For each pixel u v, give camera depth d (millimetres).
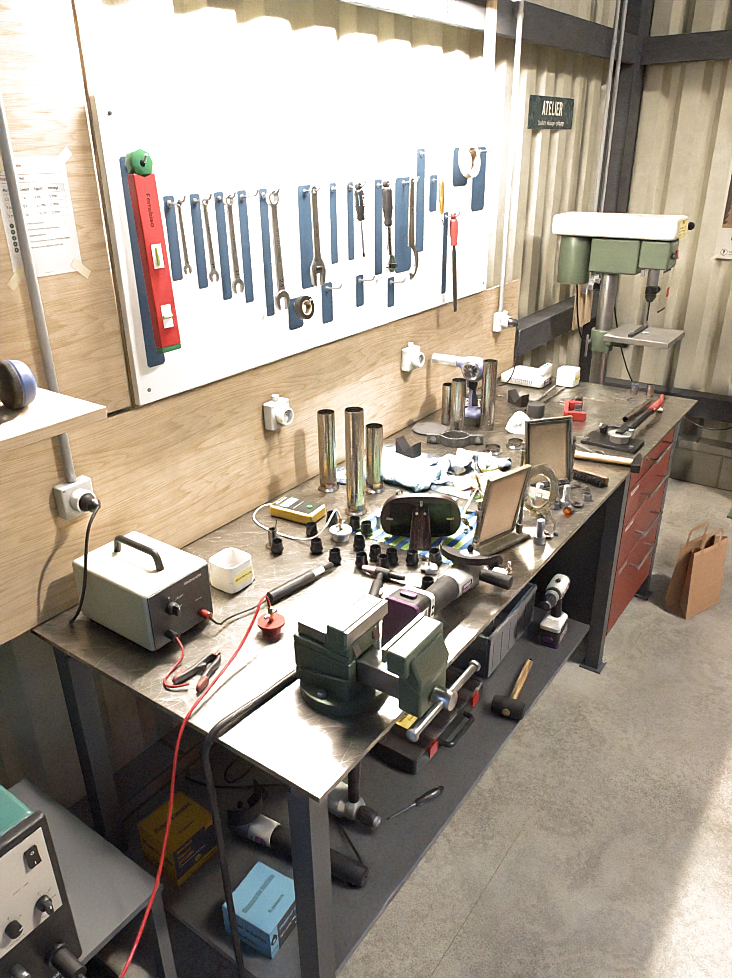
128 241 1540
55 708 1857
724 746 2465
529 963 1824
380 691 1364
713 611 3169
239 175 1742
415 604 1428
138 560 1557
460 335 2864
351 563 1825
